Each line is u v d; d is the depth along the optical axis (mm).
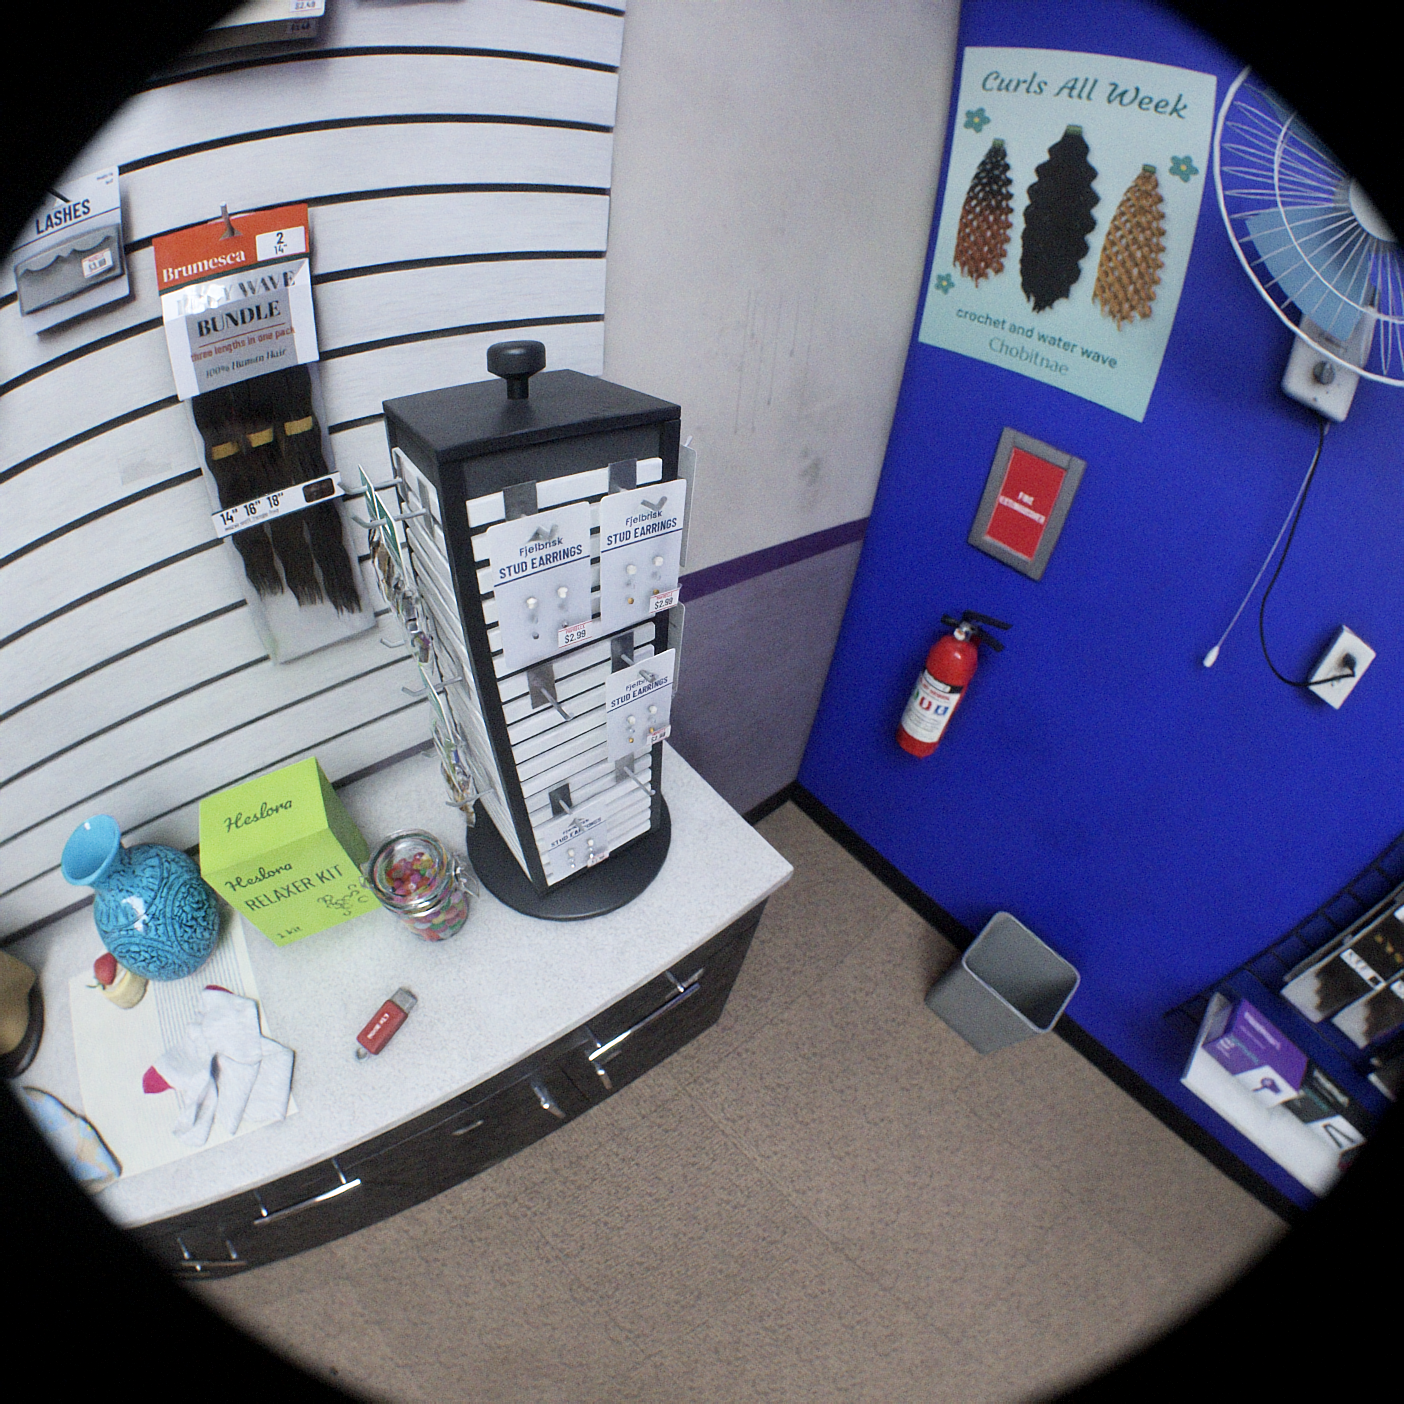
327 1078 407
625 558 371
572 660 429
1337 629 522
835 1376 554
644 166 487
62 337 211
